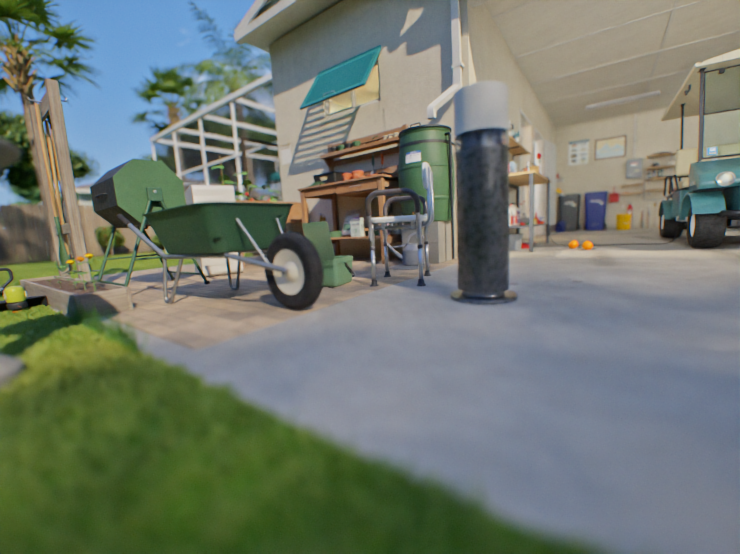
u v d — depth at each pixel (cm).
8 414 70.0
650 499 41.2
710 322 104.4
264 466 50.8
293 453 53.0
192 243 166.5
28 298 196.8
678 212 376.5
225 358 100.5
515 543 35.8
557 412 61.9
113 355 103.0
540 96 627.1
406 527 38.8
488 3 347.6
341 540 37.4
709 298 132.6
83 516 43.6
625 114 764.2
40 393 80.3
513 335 105.2
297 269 152.7
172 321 150.5
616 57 480.8
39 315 175.3
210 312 164.3
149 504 44.7
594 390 68.7
